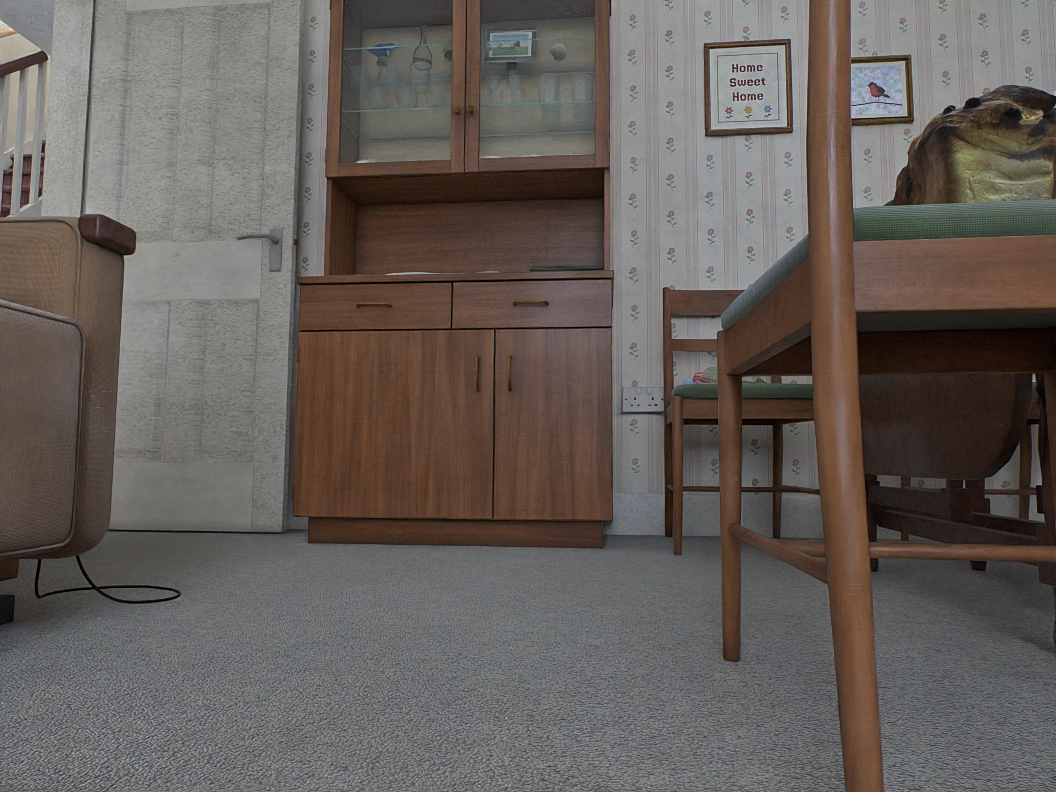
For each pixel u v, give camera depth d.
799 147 2.488
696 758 0.619
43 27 3.628
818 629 1.092
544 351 2.071
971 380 1.072
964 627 1.110
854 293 0.540
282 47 2.530
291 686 0.807
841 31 0.542
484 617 1.161
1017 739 0.665
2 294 1.079
